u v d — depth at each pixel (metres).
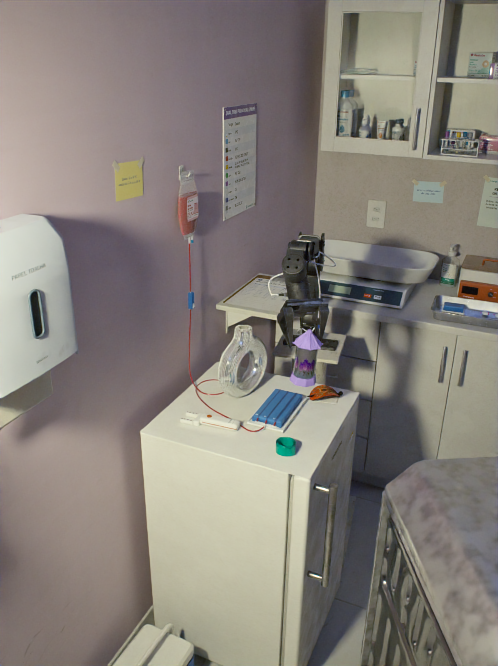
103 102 1.407
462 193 2.672
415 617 1.274
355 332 2.546
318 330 1.660
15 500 1.375
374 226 2.874
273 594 1.751
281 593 1.737
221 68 1.884
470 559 1.141
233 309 2.128
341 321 2.554
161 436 1.708
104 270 1.528
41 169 1.266
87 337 1.514
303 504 1.582
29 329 1.147
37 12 1.177
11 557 1.396
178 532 1.818
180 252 1.859
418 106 2.356
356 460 2.779
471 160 2.350
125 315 1.649
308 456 1.631
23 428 1.358
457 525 1.220
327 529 1.619
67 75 1.284
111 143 1.461
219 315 2.196
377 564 1.555
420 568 1.219
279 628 1.795
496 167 2.577
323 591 1.987
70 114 1.315
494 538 1.184
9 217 1.195
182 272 1.893
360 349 2.565
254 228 2.344
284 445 1.669
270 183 2.409
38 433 1.408
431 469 1.383
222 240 2.109
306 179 2.790
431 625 1.186
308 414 1.822
